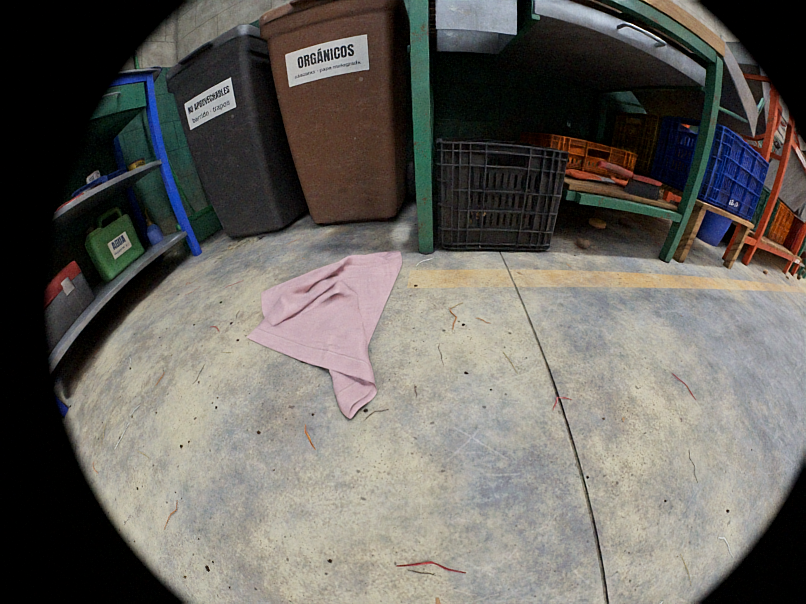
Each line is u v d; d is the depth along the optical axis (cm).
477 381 36.8
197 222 91.3
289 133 62.9
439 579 15.7
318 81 52.2
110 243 39.6
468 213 62.6
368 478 25.0
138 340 38.9
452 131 107.1
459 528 20.5
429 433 30.2
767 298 52.6
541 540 18.4
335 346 40.3
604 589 11.8
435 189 127.8
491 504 22.6
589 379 35.7
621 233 89.2
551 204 60.4
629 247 77.9
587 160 75.3
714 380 30.8
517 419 31.4
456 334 44.8
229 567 11.8
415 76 39.5
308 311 49.4
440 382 36.7
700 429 24.4
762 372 28.2
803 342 29.4
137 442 19.4
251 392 33.2
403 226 87.0
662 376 34.1
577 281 58.5
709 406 27.0
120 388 26.1
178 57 46.6
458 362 39.7
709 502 14.9
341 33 42.0
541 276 60.1
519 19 35.9
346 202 83.7
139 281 67.7
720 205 54.1
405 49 66.7
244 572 12.0
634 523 17.2
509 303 51.6
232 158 64.5
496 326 46.2
